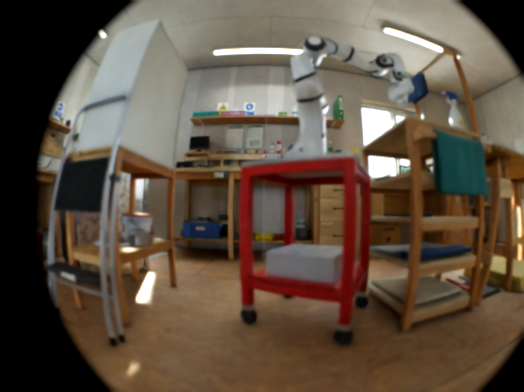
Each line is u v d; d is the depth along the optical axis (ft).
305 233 7.633
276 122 9.264
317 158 2.556
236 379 1.659
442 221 2.625
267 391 1.527
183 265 5.975
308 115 2.910
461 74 2.798
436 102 10.377
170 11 4.928
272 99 9.448
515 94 6.460
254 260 7.382
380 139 3.550
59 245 4.130
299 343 2.441
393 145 3.812
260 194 9.293
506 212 2.961
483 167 2.423
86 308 2.174
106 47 5.452
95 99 2.201
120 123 2.117
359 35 6.984
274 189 9.354
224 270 5.862
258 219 9.257
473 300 2.653
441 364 1.606
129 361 1.481
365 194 3.520
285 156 3.173
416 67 8.445
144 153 2.991
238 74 9.324
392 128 3.037
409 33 6.219
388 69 3.498
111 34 4.850
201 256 7.485
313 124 3.142
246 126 9.298
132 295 3.210
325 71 9.742
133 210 4.054
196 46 7.378
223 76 9.251
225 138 9.204
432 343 2.063
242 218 2.958
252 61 9.065
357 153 9.753
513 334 1.561
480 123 9.651
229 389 1.493
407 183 3.436
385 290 3.480
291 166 2.694
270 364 1.974
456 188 2.349
